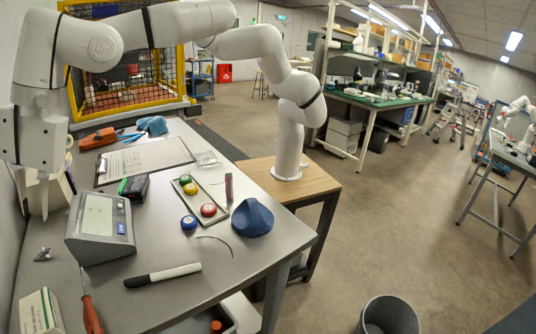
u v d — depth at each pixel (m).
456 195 2.037
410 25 6.724
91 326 0.203
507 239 1.408
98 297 0.262
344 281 1.175
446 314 0.922
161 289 0.303
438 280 1.138
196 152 0.714
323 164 2.402
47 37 0.168
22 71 0.164
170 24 0.313
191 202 0.492
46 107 0.208
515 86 6.372
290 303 1.047
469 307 0.930
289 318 0.972
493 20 3.052
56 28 0.169
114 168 0.582
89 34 0.207
